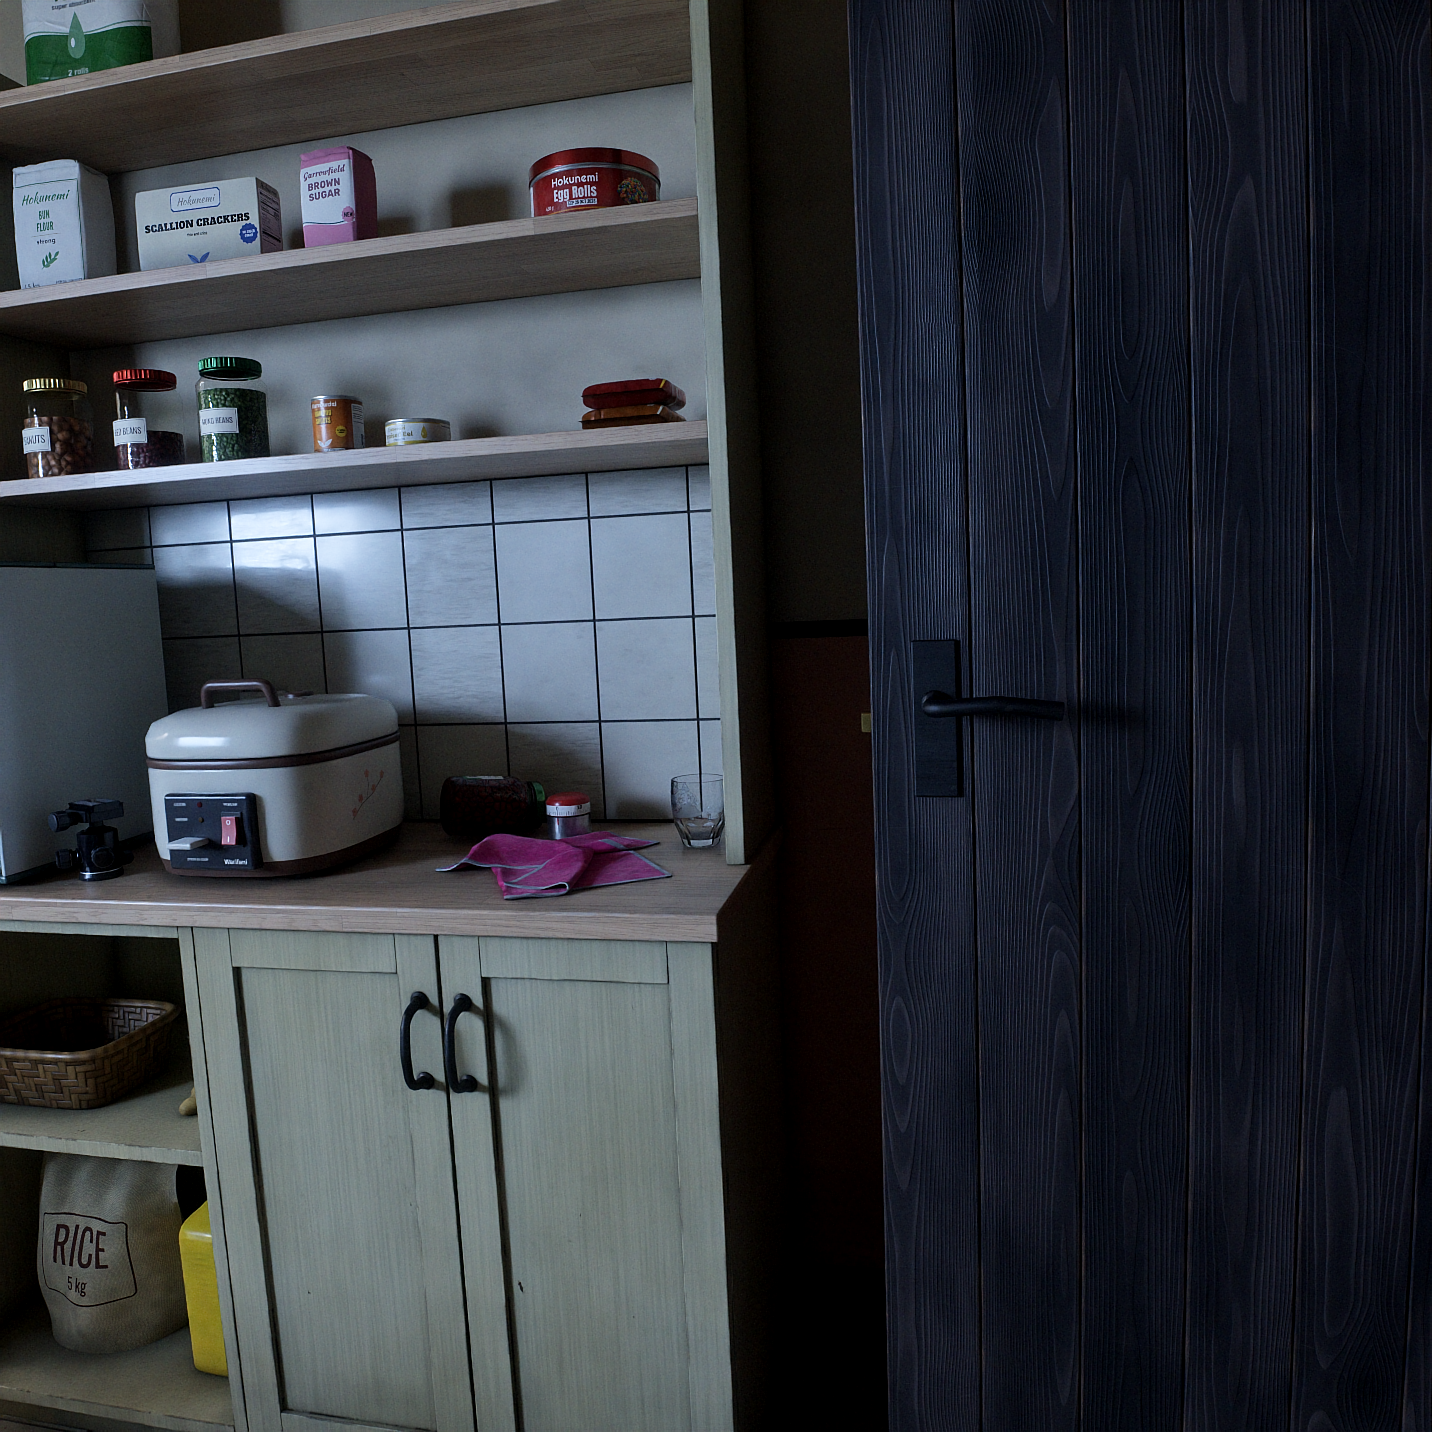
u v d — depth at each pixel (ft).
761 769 4.834
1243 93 2.991
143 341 5.658
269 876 4.418
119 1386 4.749
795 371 5.001
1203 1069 3.304
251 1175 4.323
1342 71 2.916
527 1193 4.095
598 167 4.327
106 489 4.955
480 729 5.489
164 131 5.161
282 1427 4.436
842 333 4.938
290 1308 4.386
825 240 4.910
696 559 5.166
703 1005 3.837
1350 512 3.032
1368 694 3.068
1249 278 3.039
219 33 5.423
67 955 5.689
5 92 4.782
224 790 4.373
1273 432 3.065
